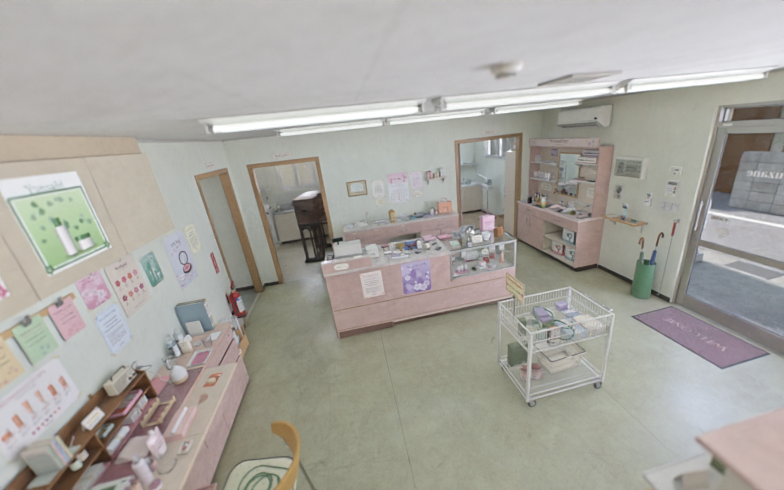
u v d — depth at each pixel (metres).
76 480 1.490
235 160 4.622
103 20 0.404
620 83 2.077
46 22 0.393
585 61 1.140
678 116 3.291
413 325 3.830
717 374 2.686
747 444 0.913
